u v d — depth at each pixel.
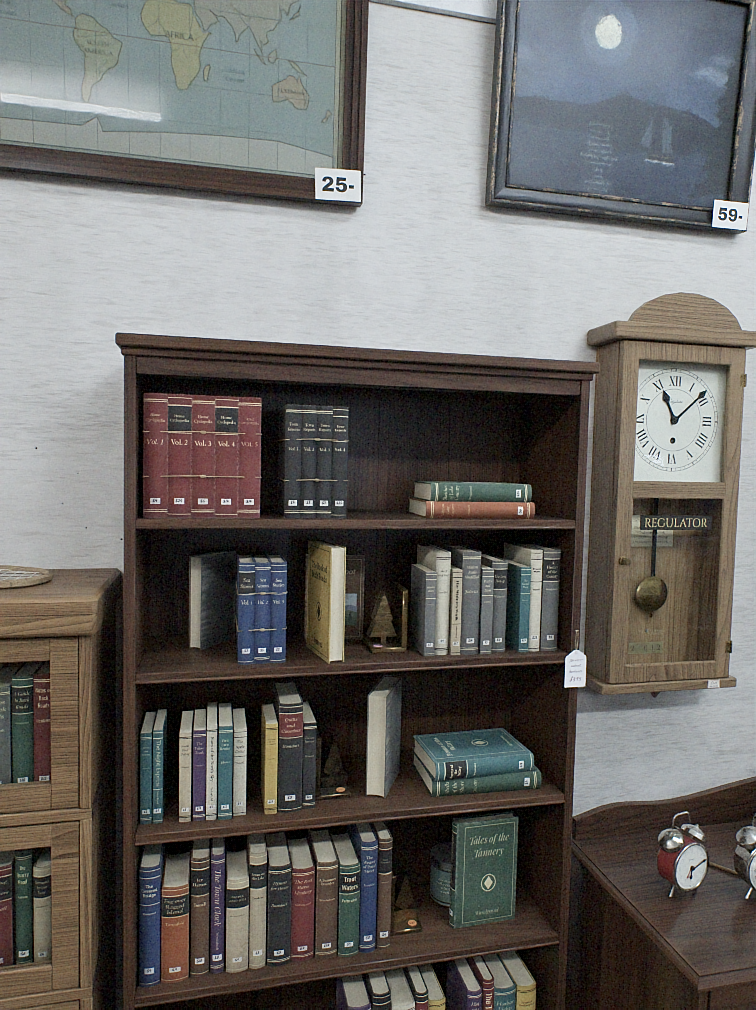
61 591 1.227
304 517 1.334
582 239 1.713
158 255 1.488
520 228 1.674
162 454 1.267
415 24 1.584
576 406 1.436
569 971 1.684
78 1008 1.247
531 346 1.700
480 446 1.674
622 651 1.676
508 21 1.571
